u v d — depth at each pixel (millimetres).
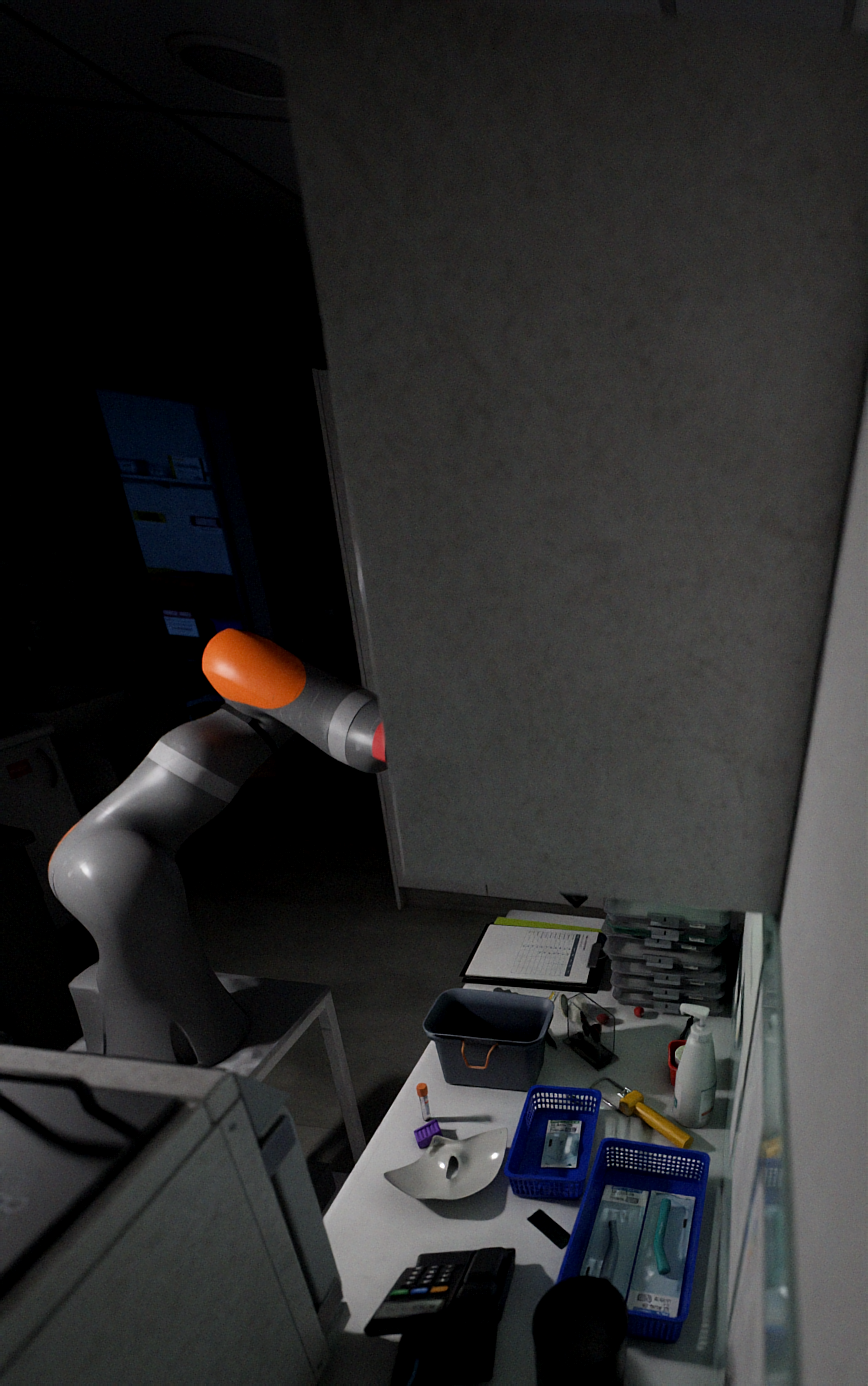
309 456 5072
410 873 725
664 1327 958
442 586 583
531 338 496
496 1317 834
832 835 424
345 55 433
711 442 519
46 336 3169
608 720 629
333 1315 867
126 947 1192
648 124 438
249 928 3245
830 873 417
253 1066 1372
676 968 1537
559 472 536
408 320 496
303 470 5030
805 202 451
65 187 2198
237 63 1372
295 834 4081
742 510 539
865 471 449
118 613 3682
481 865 714
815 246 461
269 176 1964
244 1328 689
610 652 599
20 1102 577
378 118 446
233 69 1395
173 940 1241
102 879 1139
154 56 1403
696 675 604
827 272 467
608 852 695
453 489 547
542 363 503
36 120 1742
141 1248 546
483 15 420
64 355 3248
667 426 516
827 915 411
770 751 632
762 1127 592
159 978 1260
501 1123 1240
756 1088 678
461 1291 844
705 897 713
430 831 698
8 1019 2107
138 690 3601
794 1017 511
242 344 4339
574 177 453
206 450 4354
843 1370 261
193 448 5842
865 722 356
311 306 3618
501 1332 938
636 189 453
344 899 3523
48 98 1620
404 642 608
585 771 655
